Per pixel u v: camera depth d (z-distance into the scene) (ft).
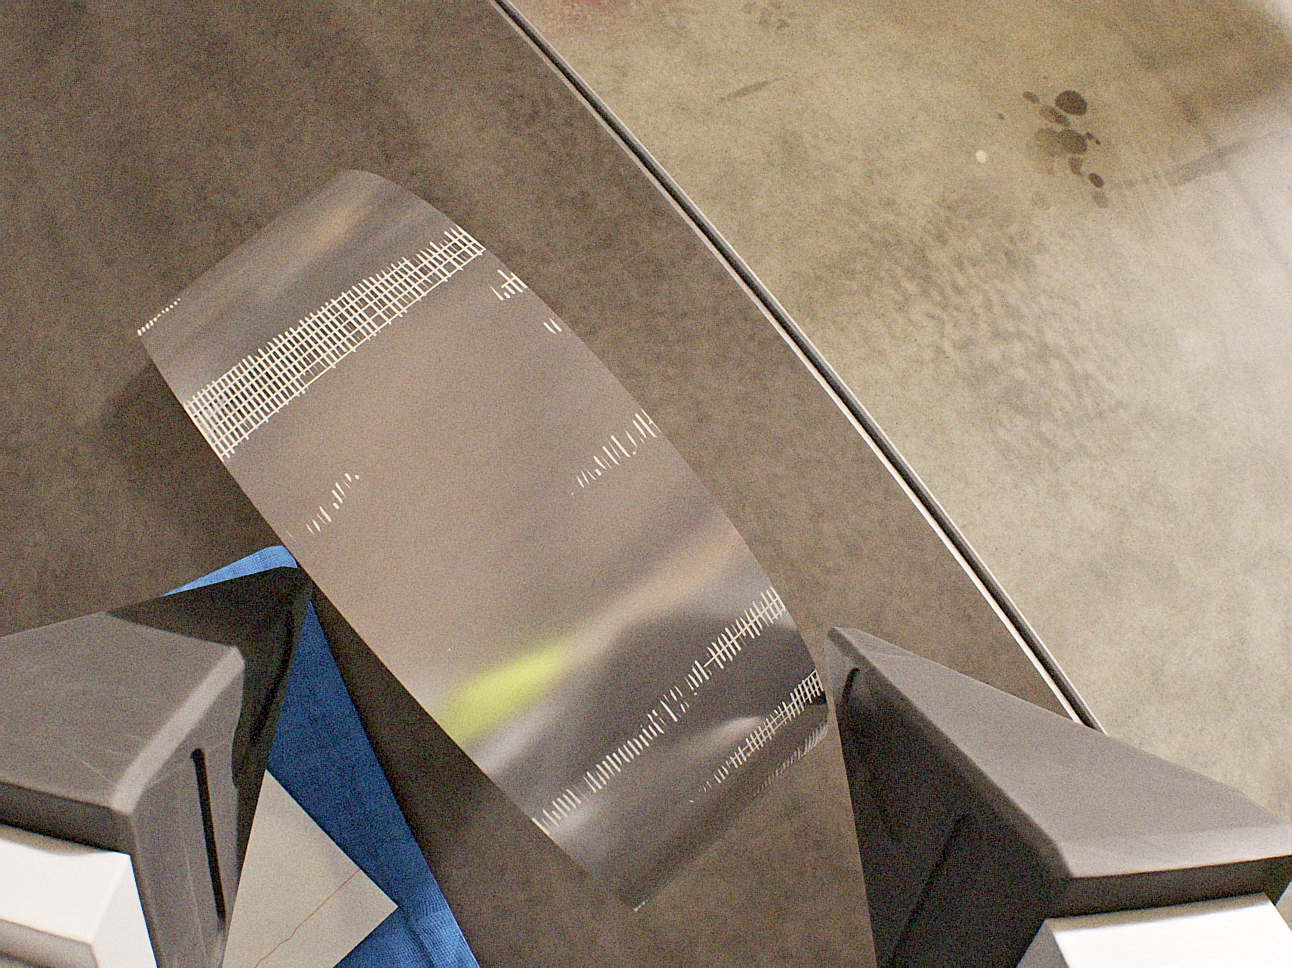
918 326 4.125
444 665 0.281
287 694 0.589
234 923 0.535
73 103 0.757
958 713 0.301
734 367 0.685
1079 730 0.293
